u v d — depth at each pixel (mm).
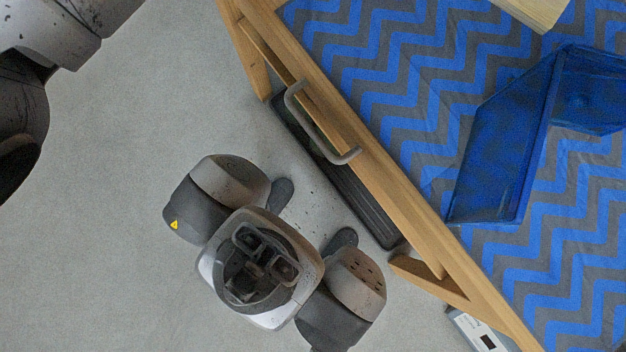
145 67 1320
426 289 893
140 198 1272
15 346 1218
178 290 1242
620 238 413
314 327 543
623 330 403
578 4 442
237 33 848
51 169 1280
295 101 1223
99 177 1278
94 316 1230
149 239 1258
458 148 422
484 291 408
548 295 406
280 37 436
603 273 409
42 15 164
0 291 1236
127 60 1322
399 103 427
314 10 438
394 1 440
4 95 172
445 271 753
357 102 427
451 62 433
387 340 1231
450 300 724
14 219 1261
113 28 193
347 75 430
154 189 1276
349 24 436
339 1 439
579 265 410
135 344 1222
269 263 441
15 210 1264
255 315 494
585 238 413
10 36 161
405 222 762
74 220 1262
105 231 1260
